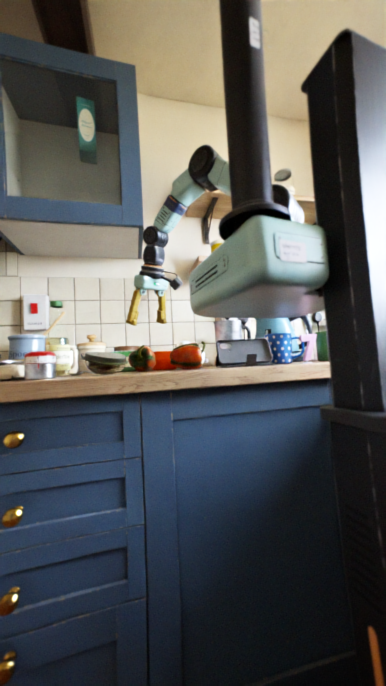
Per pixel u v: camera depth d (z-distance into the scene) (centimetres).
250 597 64.2
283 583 66.2
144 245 124.4
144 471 60.7
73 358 84.4
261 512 66.5
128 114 96.4
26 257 113.2
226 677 61.7
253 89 32.1
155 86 127.3
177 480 62.9
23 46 90.8
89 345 102.4
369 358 30.2
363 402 30.2
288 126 147.0
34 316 107.9
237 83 32.6
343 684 66.5
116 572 58.6
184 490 63.0
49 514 56.8
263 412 68.8
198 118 135.8
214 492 64.5
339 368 32.9
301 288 33.2
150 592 58.9
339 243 32.5
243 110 32.1
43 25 95.0
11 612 51.1
